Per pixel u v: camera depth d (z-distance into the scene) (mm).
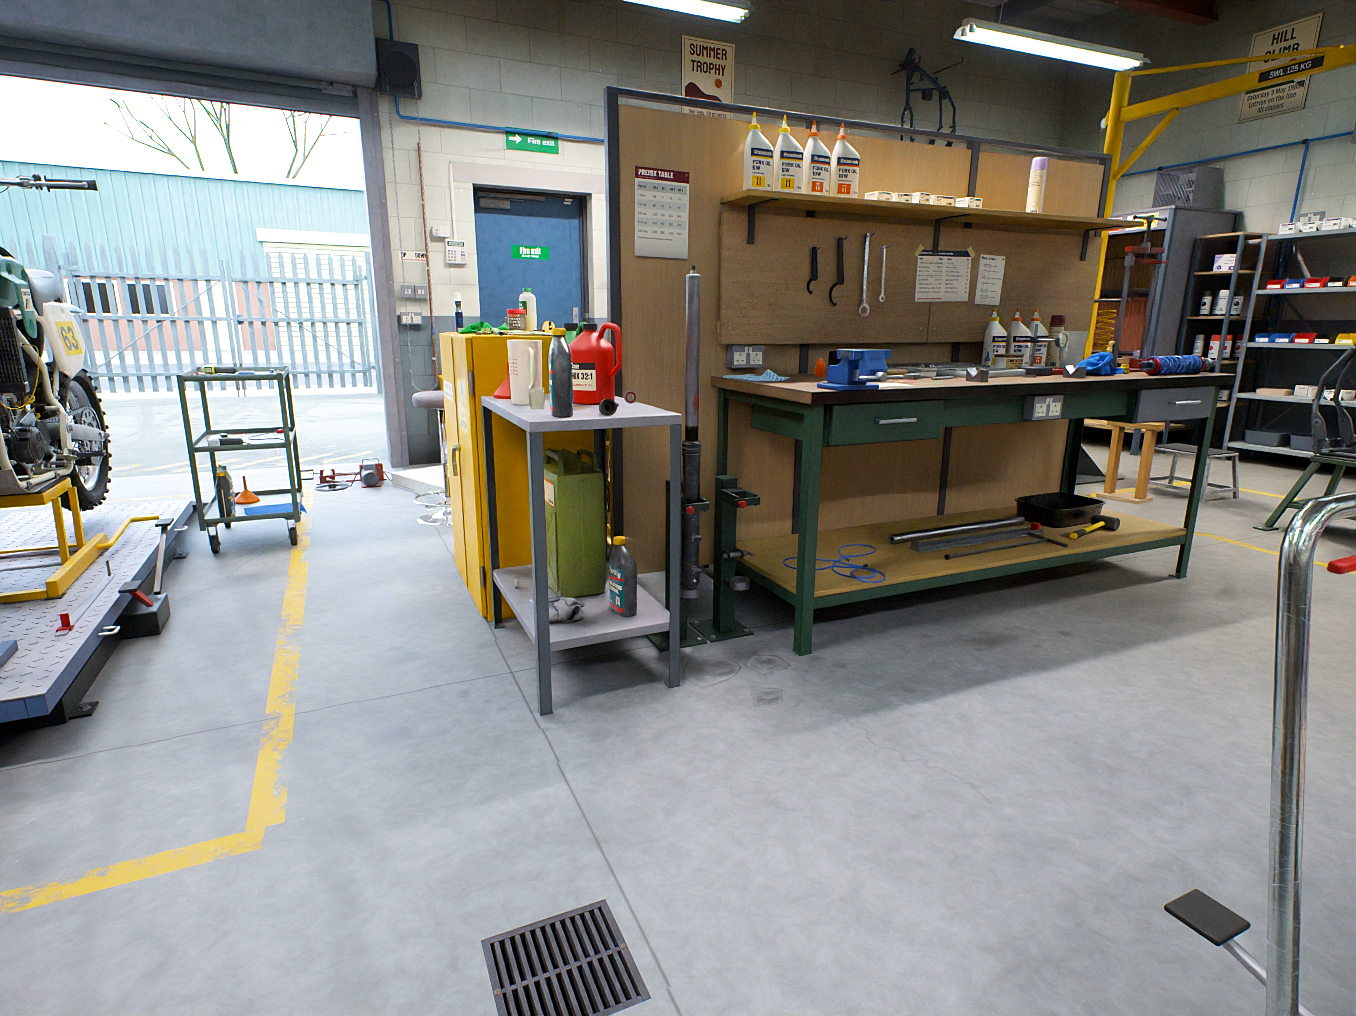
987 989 1291
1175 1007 1266
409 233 5420
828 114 6600
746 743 2016
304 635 2680
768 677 2388
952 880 1535
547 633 2101
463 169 5475
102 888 1506
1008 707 2220
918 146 3086
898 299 3165
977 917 1443
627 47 5772
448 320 5657
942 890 1508
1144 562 3572
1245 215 6286
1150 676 2426
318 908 1453
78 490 3170
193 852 1603
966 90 7144
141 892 1496
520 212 5896
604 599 2437
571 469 2410
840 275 2997
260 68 4729
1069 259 3521
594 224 5956
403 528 4037
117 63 4537
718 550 2645
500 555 2775
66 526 3306
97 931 1404
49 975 1315
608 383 2349
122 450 6260
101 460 3420
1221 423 6587
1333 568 744
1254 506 4676
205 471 5460
